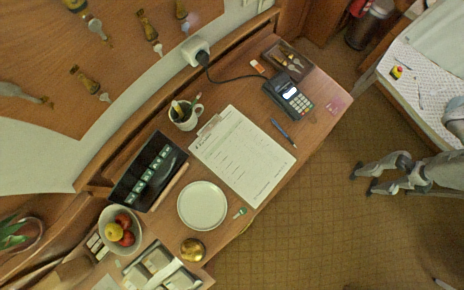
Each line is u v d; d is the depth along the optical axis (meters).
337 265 1.473
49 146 0.376
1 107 0.254
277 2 0.686
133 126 0.581
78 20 0.248
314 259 1.496
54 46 0.247
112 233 0.670
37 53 0.239
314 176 1.666
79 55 0.290
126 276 0.688
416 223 1.539
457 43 0.960
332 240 1.533
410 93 1.008
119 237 0.689
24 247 0.544
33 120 0.295
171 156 0.611
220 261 1.498
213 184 0.650
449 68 1.044
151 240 0.818
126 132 0.576
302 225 1.570
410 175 0.958
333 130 1.763
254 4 0.625
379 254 1.480
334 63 1.939
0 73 0.231
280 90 0.700
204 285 0.773
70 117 0.366
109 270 0.769
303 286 1.435
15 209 0.570
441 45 0.997
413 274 1.429
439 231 1.520
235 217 0.641
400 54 1.083
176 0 0.374
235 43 0.741
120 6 0.285
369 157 1.705
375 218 1.567
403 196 1.608
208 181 0.670
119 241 0.716
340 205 1.605
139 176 0.546
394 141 1.744
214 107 0.731
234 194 0.658
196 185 0.654
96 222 0.860
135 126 0.585
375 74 1.088
